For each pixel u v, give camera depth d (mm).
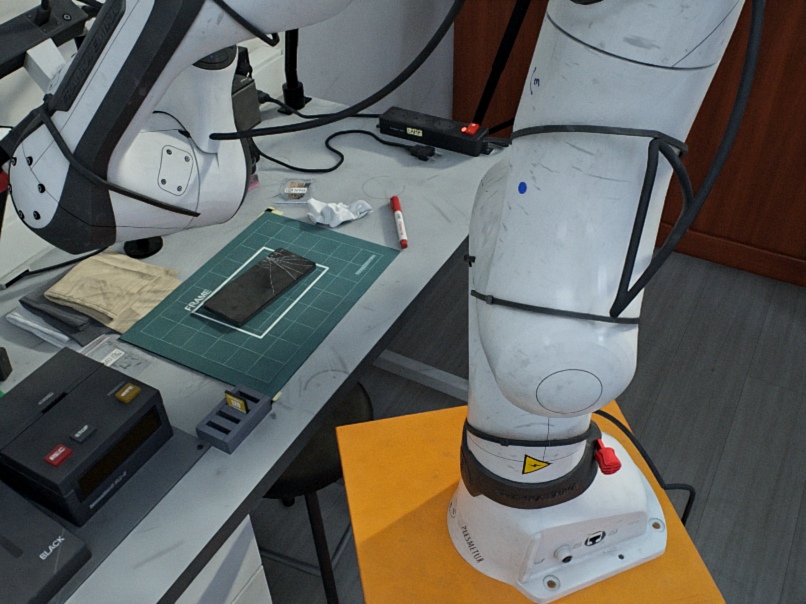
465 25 2324
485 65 2368
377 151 1410
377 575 776
